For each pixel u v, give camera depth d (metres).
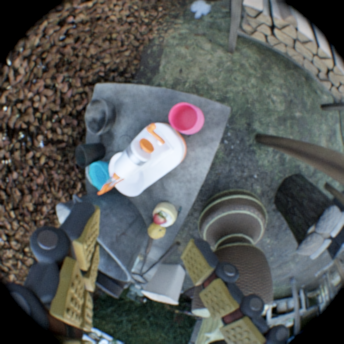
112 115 0.321
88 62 0.365
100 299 1.207
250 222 0.670
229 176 0.838
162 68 0.715
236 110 0.684
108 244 0.276
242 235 0.605
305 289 0.853
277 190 0.739
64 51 0.205
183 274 1.316
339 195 0.336
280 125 0.607
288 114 0.557
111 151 0.425
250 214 0.675
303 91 0.433
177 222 0.437
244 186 0.824
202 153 0.335
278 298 1.202
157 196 0.424
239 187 0.838
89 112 0.334
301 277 0.860
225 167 0.828
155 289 1.028
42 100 0.257
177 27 0.534
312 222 0.316
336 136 0.377
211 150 0.325
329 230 0.237
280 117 0.589
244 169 0.789
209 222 0.782
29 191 0.338
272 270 0.984
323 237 0.279
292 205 0.521
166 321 1.164
